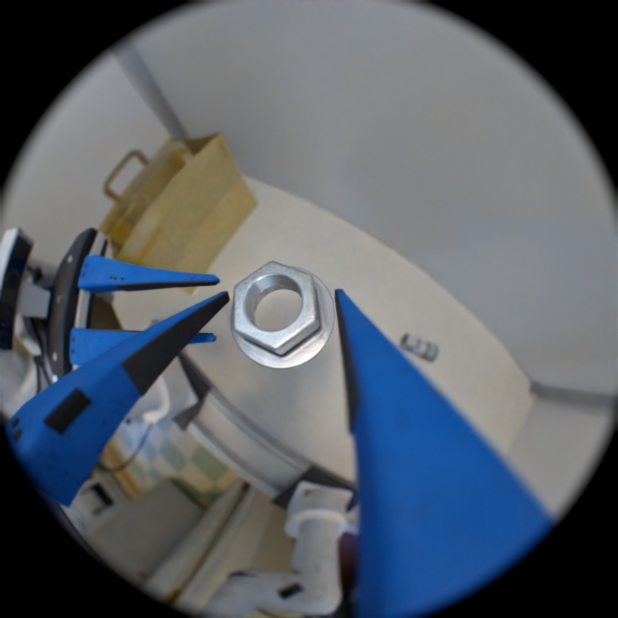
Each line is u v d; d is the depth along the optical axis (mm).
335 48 73
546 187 63
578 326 95
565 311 117
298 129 241
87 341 67
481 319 353
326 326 111
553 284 124
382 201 303
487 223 176
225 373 396
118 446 1059
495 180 118
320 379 377
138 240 216
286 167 369
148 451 1042
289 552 319
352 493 283
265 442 332
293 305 410
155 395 269
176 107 250
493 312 299
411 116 126
